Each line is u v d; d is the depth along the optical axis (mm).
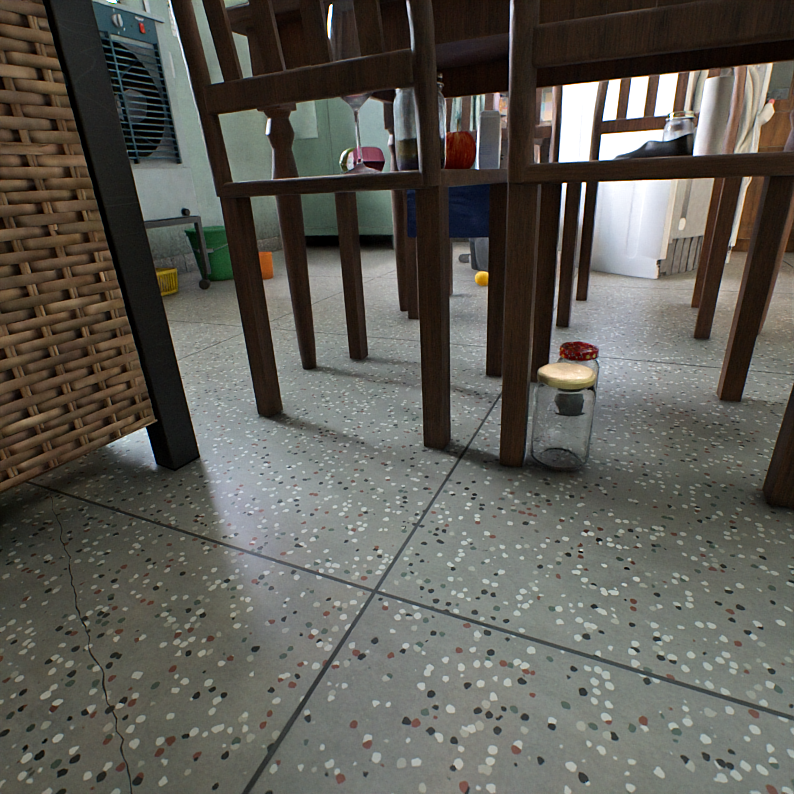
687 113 1354
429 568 596
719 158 531
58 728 435
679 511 669
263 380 972
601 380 1101
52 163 602
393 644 500
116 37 1783
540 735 410
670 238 2035
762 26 470
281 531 673
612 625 507
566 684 450
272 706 445
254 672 477
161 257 2724
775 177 805
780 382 1046
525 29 536
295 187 762
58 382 651
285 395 1109
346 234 1171
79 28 598
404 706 439
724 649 474
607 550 608
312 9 632
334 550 633
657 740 402
